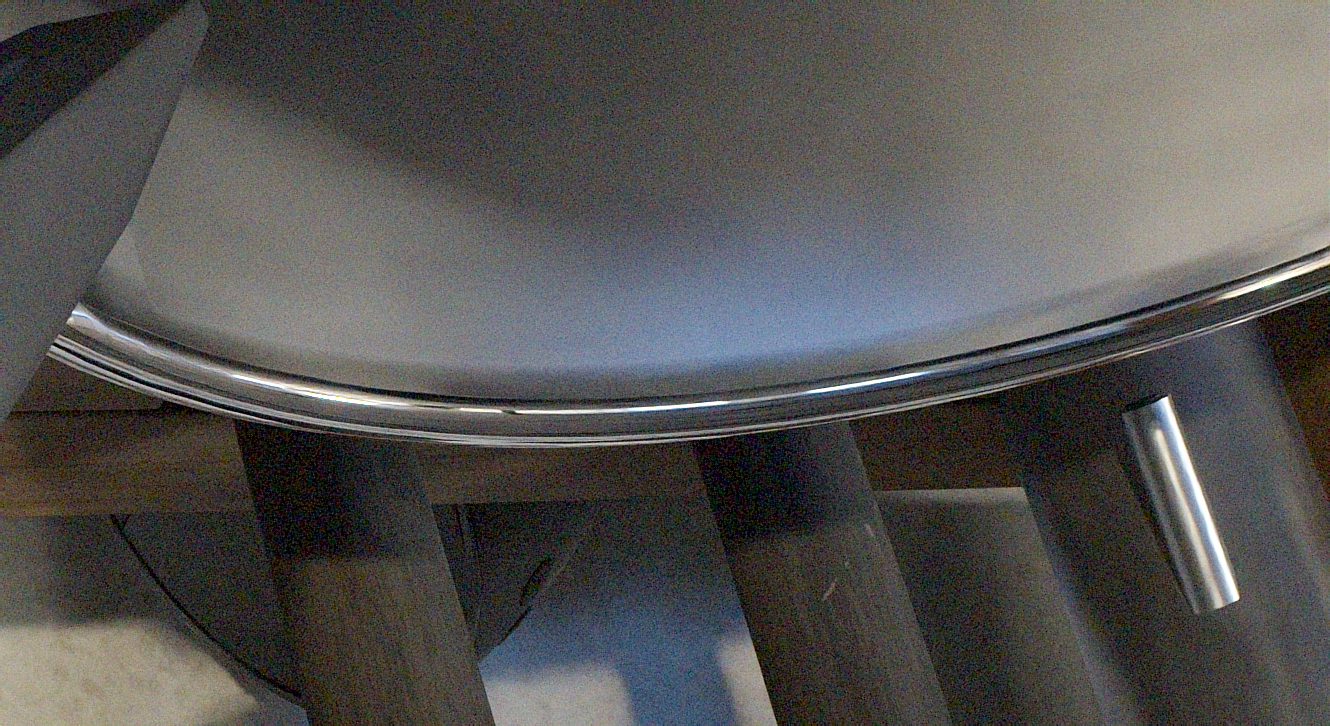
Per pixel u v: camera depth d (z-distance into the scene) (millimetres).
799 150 360
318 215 335
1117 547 519
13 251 148
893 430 554
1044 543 541
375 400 331
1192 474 506
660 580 803
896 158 361
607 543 802
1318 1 355
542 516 596
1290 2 357
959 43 364
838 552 491
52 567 743
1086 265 356
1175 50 360
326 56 344
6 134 153
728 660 800
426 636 456
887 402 354
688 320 351
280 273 329
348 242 336
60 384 476
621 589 798
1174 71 359
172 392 315
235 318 322
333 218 336
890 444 559
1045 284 356
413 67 349
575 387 344
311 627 461
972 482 582
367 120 344
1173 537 507
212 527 643
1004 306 356
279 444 470
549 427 342
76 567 746
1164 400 505
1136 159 358
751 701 797
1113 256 356
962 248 358
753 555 497
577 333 347
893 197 360
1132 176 358
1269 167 354
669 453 542
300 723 749
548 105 355
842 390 352
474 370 339
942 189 360
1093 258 357
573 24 360
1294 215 353
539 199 351
